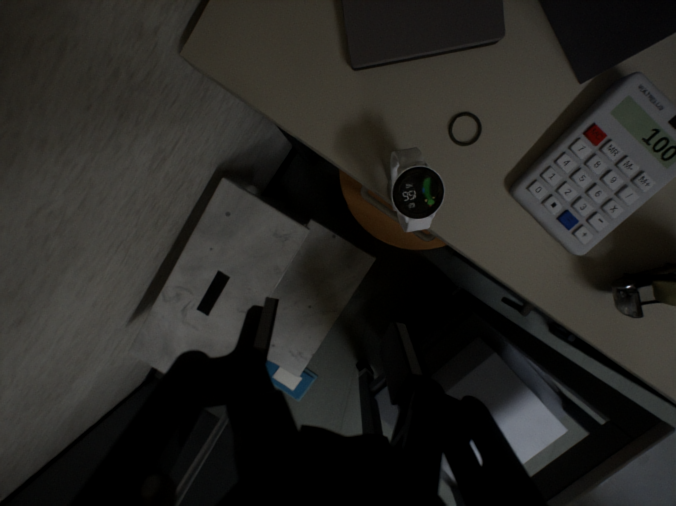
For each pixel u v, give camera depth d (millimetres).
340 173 599
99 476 77
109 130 325
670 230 316
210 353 614
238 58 314
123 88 309
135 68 307
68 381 596
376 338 1115
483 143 313
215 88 441
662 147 289
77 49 252
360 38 293
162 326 612
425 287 1083
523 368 877
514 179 317
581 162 297
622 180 294
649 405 1100
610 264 323
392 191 258
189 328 610
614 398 416
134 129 354
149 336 616
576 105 305
